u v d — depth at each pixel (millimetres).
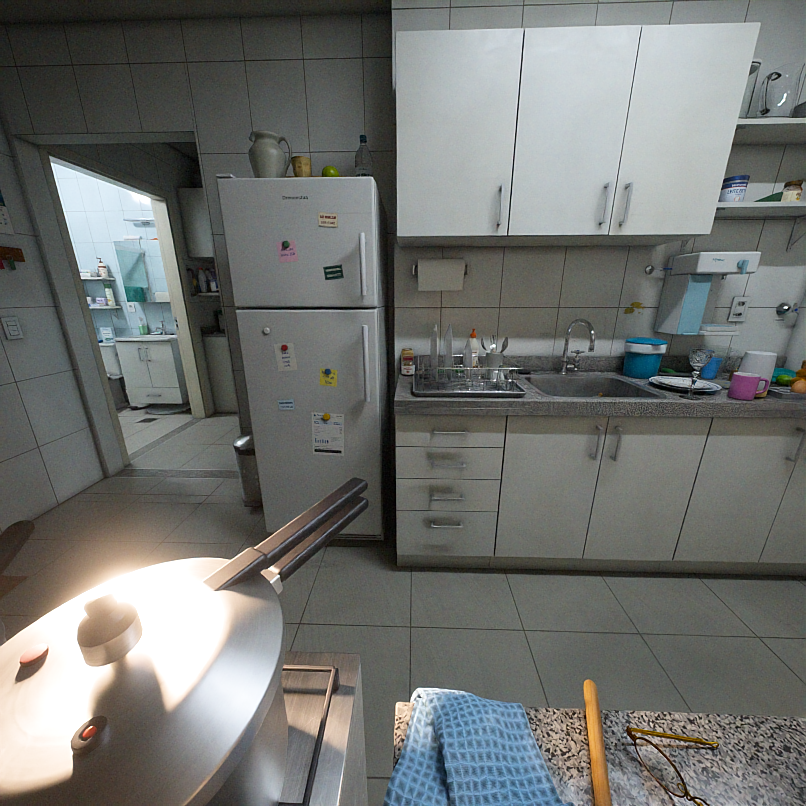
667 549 1522
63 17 1687
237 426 3467
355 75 1742
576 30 1180
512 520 1504
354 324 1424
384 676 1189
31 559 1721
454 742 294
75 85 1795
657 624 1374
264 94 1779
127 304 3834
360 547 1798
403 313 1792
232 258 1363
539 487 1452
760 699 1119
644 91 1224
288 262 1360
